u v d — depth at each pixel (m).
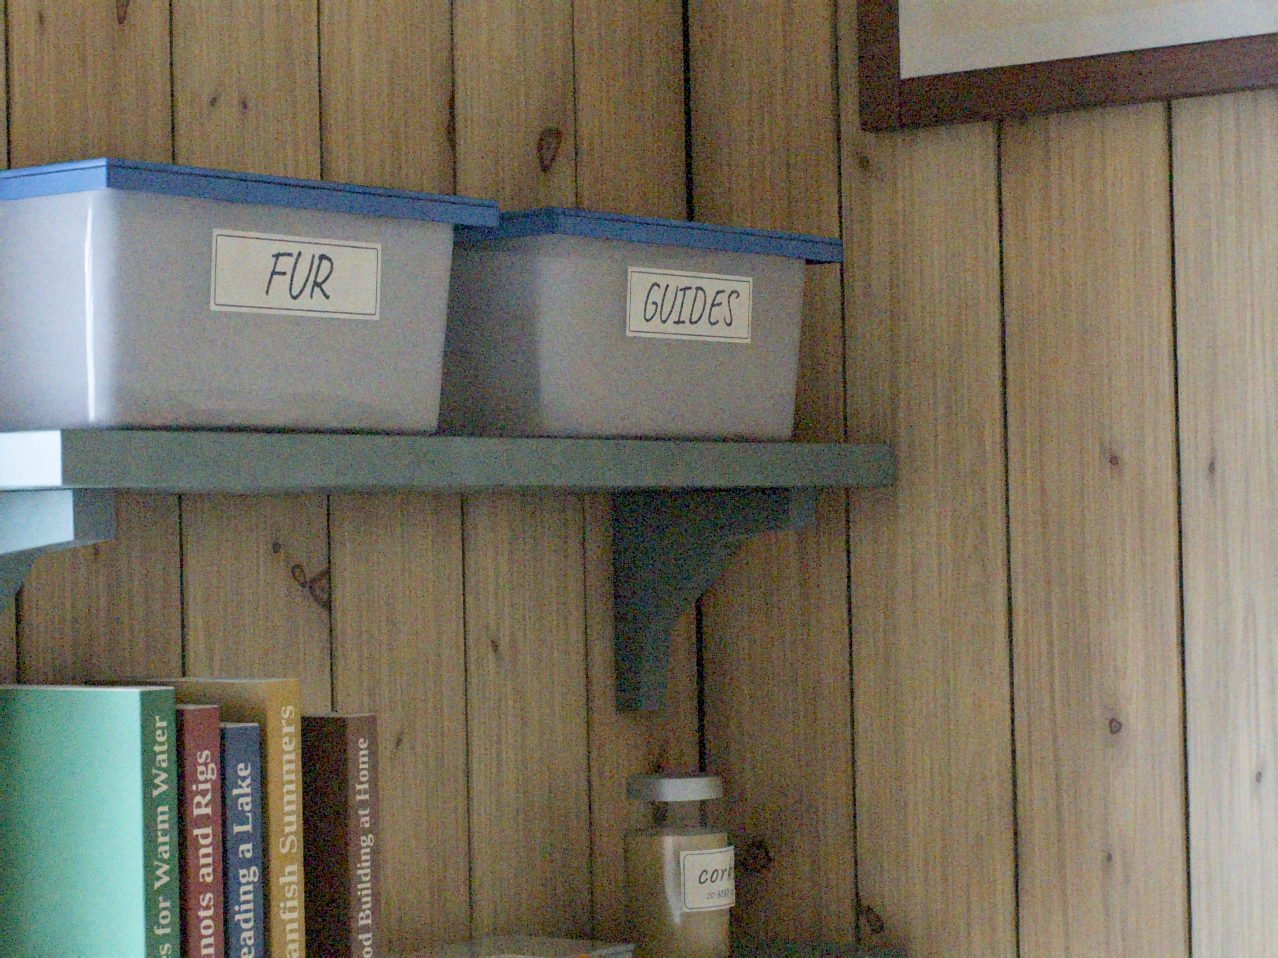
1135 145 2.217
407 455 1.879
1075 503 2.245
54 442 1.666
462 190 2.235
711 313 2.156
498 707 2.250
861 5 2.327
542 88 2.310
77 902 1.779
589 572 2.337
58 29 1.938
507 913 2.251
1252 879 2.162
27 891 1.804
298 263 1.834
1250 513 2.163
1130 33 2.199
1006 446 2.286
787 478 2.191
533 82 2.302
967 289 2.299
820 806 2.374
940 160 2.313
